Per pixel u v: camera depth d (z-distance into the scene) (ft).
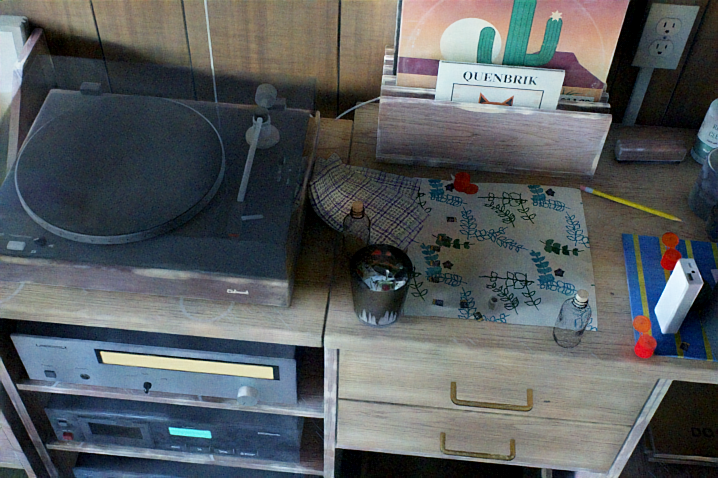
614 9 3.985
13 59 4.777
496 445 4.538
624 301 4.038
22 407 4.702
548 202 4.448
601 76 4.253
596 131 4.321
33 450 5.148
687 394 5.094
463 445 4.570
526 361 3.862
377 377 4.154
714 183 4.210
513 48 4.183
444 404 4.282
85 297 3.961
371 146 4.693
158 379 4.419
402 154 4.555
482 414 4.320
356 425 4.514
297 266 4.120
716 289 3.780
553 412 4.246
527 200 4.453
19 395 4.616
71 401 4.797
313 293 4.015
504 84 4.216
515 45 4.170
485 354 3.850
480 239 4.265
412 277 4.093
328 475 4.977
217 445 4.896
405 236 4.201
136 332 4.284
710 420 4.983
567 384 4.052
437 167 4.599
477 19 4.086
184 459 5.026
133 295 3.976
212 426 4.736
